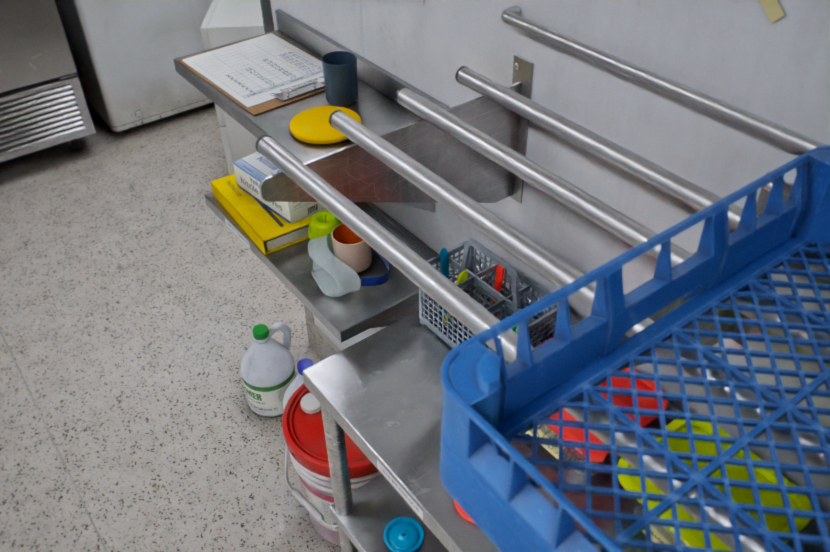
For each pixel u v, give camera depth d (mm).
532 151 1186
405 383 1215
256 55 1592
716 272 683
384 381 1219
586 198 850
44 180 3298
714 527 509
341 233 1586
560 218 1196
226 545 1936
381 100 1434
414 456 1105
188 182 3268
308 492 1826
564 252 1221
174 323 2581
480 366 500
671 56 911
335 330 1454
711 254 665
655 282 644
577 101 1066
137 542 1946
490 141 951
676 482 563
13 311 2641
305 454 1700
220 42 2647
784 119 826
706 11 850
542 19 1058
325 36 1562
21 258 2873
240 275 2774
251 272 2787
